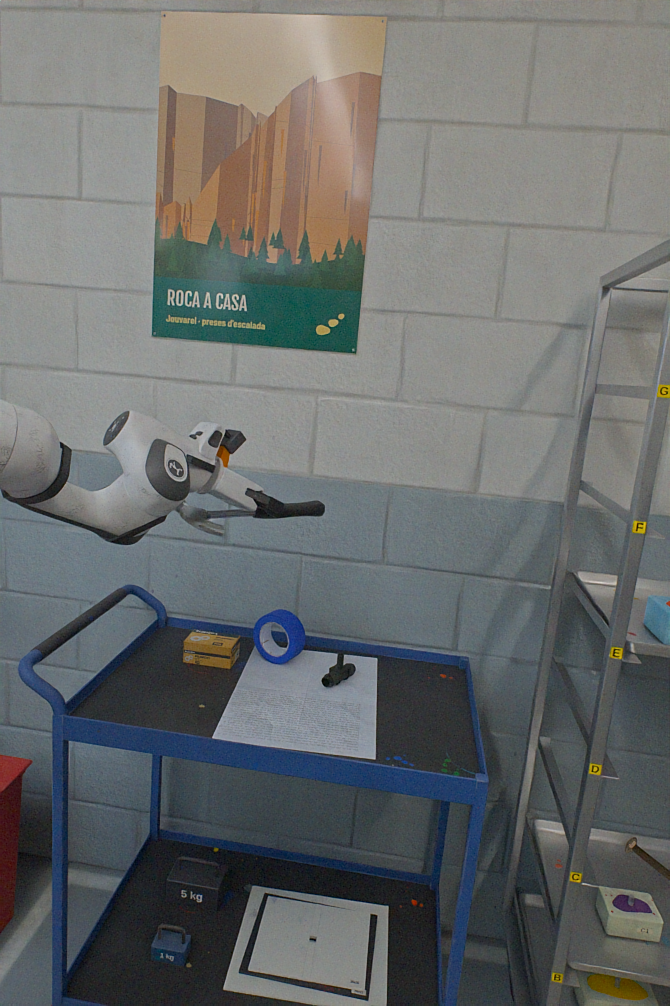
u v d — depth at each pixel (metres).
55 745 1.193
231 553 1.667
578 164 1.399
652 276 1.420
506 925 1.612
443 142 1.426
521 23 1.368
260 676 1.441
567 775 1.656
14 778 1.588
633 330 1.448
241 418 1.599
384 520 1.598
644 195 1.394
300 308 1.527
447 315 1.494
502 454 1.532
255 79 1.449
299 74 1.435
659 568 1.532
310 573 1.648
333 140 1.451
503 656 1.622
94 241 1.567
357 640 1.666
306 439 1.587
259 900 1.600
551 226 1.431
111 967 1.399
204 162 1.496
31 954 1.610
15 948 1.622
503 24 1.371
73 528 1.715
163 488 1.010
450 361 1.509
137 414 1.062
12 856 1.654
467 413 1.525
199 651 1.464
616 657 1.056
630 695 1.596
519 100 1.392
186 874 1.585
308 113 1.447
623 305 1.439
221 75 1.457
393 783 1.118
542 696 1.538
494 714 1.652
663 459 1.489
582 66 1.365
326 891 1.651
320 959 1.442
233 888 1.635
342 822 1.766
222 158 1.489
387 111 1.430
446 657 1.583
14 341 1.639
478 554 1.582
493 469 1.540
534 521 1.550
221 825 1.822
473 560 1.587
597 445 1.500
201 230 1.524
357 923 1.544
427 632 1.636
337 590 1.647
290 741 1.204
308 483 1.606
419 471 1.565
